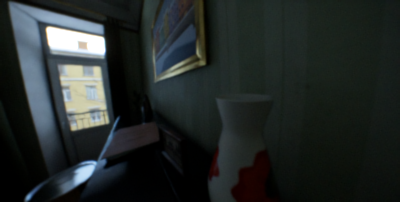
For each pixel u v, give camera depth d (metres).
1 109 0.898
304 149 0.153
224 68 0.276
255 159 0.107
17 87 1.022
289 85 0.163
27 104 1.074
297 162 0.162
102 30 1.648
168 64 0.614
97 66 1.751
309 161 0.149
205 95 0.359
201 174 0.263
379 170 0.098
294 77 0.156
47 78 1.355
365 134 0.105
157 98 1.004
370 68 0.098
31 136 1.100
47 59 1.344
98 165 0.300
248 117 0.103
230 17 0.240
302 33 0.141
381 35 0.091
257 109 0.098
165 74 0.655
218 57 0.289
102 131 1.848
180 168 0.274
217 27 0.278
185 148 0.253
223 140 0.135
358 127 0.109
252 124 0.105
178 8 0.439
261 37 0.190
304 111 0.150
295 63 0.153
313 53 0.135
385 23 0.088
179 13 0.436
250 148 0.110
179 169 0.273
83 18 1.358
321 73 0.130
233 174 0.111
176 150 0.287
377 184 0.100
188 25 0.385
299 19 0.141
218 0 0.262
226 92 0.280
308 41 0.137
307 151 0.150
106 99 1.865
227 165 0.119
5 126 0.911
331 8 0.115
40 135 1.166
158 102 0.986
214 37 0.292
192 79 0.418
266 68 0.190
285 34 0.158
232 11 0.233
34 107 1.137
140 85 1.986
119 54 1.536
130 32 1.801
